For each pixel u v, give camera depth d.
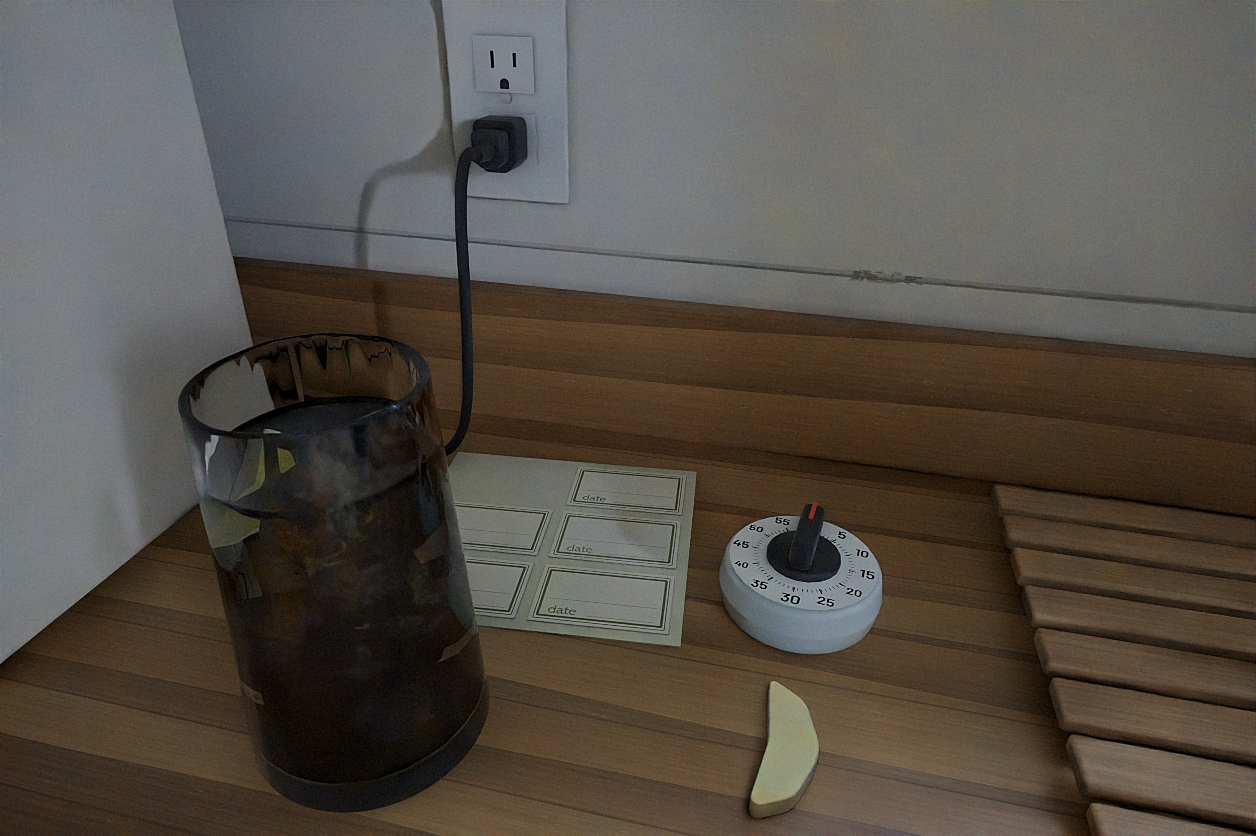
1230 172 0.384
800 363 0.463
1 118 0.289
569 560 0.400
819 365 0.461
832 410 0.472
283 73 0.468
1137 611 0.347
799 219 0.441
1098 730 0.295
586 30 0.419
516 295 0.484
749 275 0.462
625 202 0.458
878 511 0.444
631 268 0.477
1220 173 0.385
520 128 0.432
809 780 0.290
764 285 0.463
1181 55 0.366
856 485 0.467
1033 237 0.418
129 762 0.294
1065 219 0.410
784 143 0.424
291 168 0.497
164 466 0.387
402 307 0.507
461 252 0.400
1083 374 0.429
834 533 0.384
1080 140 0.392
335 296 0.514
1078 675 0.320
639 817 0.279
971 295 0.439
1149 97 0.377
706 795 0.287
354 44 0.451
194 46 0.473
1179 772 0.276
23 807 0.277
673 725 0.314
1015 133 0.397
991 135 0.399
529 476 0.467
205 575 0.386
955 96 0.395
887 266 0.442
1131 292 0.419
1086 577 0.367
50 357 0.320
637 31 0.414
